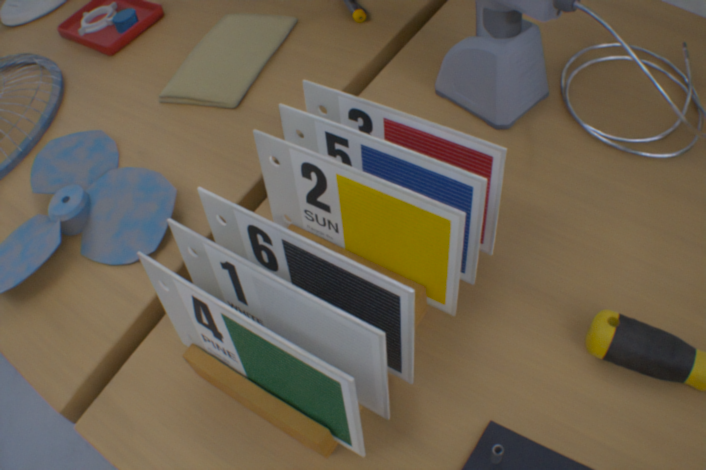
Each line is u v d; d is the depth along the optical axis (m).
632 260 0.450
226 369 0.405
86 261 0.523
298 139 0.456
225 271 0.384
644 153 0.505
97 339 0.471
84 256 0.527
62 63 0.743
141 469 0.398
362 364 0.356
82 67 0.725
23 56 0.761
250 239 0.403
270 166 0.445
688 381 0.369
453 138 0.406
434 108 0.582
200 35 0.722
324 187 0.423
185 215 0.540
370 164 0.427
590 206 0.487
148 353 0.457
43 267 0.526
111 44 0.715
